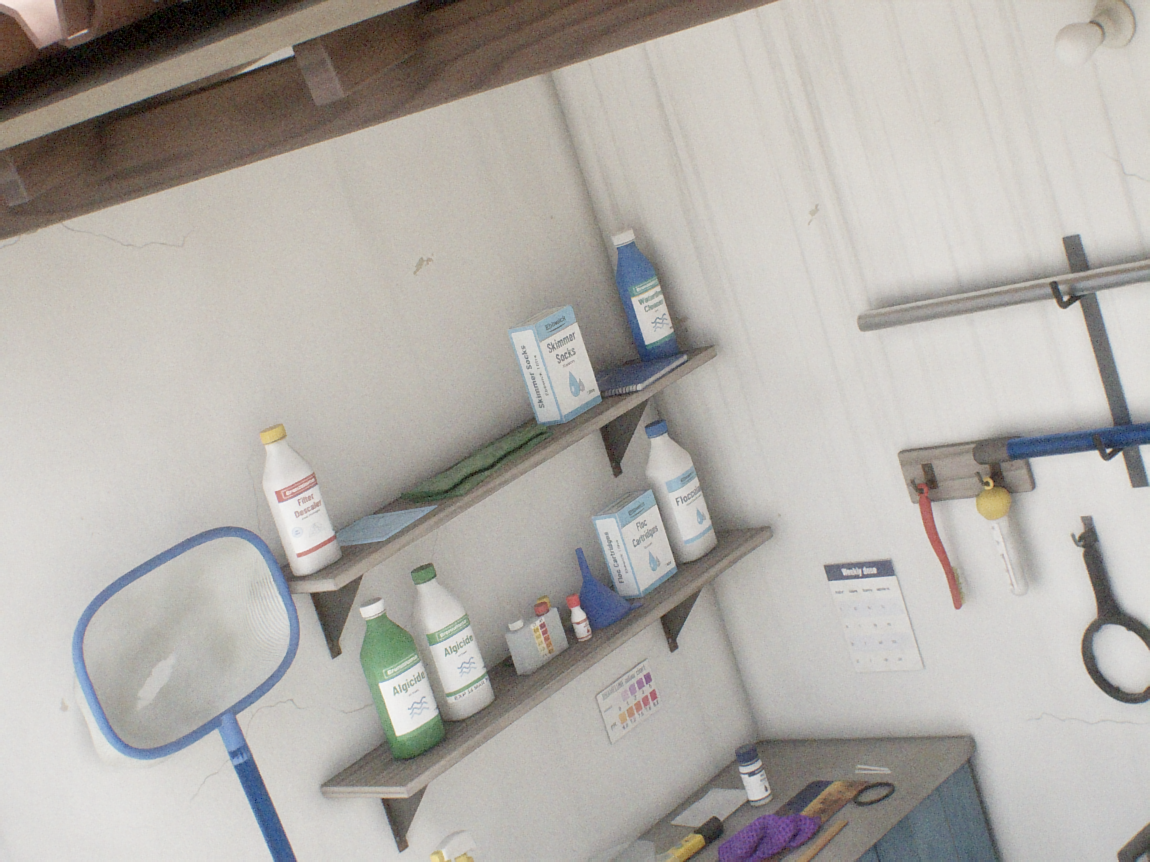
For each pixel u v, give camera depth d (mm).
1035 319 4003
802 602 4569
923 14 3947
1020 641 4254
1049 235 3930
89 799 3710
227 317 3972
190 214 3940
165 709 3805
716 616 4711
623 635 4221
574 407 4286
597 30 2237
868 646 4491
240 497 3957
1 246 3693
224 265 3978
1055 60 3813
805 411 4403
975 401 4142
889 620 4435
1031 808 4367
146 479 3835
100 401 3789
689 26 2167
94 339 3792
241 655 3929
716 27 4239
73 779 3694
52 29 2503
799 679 4642
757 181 4295
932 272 4110
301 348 4071
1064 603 4162
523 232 4450
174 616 3812
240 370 3980
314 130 2545
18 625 3653
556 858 4363
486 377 4354
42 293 3735
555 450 4149
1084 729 4226
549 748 4376
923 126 4021
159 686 3816
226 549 3928
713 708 4681
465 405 4313
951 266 4079
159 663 3820
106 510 3778
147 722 3776
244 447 3972
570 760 4409
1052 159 3878
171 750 3585
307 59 2328
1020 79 3867
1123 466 3987
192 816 3836
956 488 4212
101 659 3679
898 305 4138
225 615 3868
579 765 4423
